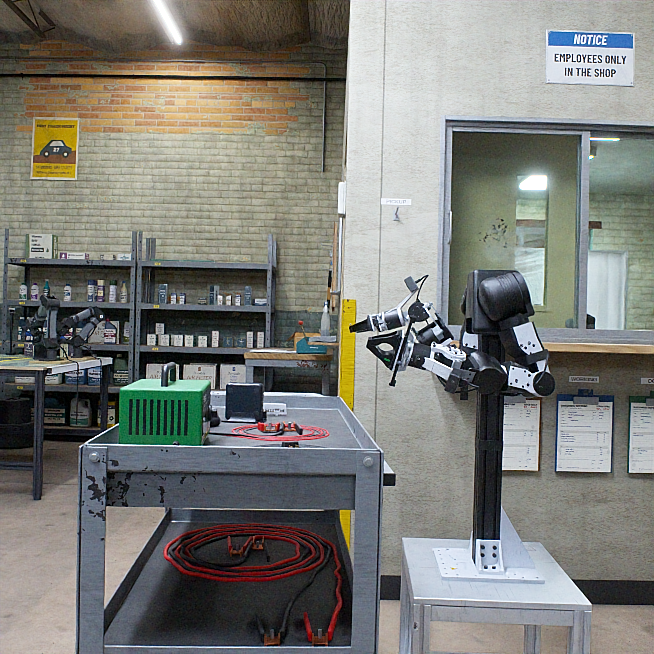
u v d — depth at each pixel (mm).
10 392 6438
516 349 1544
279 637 1203
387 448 2675
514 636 2364
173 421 1221
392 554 2673
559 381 2667
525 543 1934
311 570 1596
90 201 6436
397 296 2677
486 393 1512
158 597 1410
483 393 1511
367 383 2677
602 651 2257
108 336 6096
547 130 2709
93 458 1100
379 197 2679
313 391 6404
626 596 2657
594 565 2663
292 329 6406
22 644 2198
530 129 2710
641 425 2640
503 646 2286
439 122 2677
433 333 1879
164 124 6428
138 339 5961
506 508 2668
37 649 2168
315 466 1130
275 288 6381
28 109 6446
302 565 1608
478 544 1691
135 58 6436
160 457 1115
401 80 2680
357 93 2682
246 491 1153
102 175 6435
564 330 2705
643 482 2662
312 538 1819
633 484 2662
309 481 1159
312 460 1130
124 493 1141
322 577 1553
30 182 6443
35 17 5894
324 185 6407
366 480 1130
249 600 1410
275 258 6397
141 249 5963
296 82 6413
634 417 2640
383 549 2674
